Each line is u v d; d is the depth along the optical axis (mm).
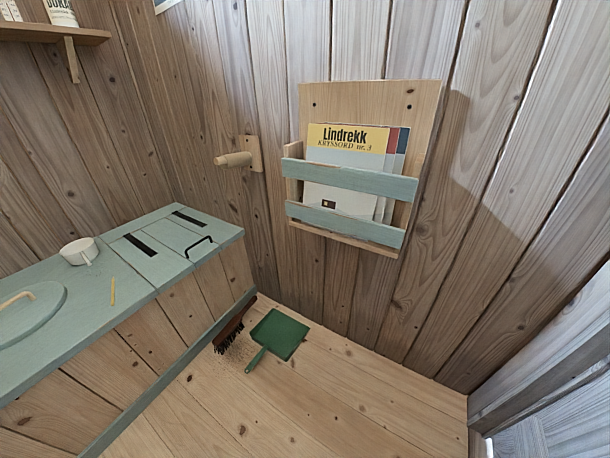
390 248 506
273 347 896
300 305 992
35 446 436
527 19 278
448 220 478
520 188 378
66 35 579
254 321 1008
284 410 699
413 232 538
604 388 324
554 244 386
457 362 656
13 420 395
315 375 798
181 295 745
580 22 251
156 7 620
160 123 917
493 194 407
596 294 348
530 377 446
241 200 853
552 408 415
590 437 315
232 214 935
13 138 614
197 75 670
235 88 616
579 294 386
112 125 849
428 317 635
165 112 859
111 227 938
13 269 678
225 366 827
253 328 925
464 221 460
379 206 501
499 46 309
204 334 879
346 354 866
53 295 576
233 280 979
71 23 593
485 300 514
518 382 480
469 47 329
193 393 740
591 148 303
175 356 778
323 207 564
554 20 264
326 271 782
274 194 739
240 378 789
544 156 339
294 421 671
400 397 721
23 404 409
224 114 688
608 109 278
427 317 639
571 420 362
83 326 514
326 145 509
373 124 455
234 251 938
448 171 434
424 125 405
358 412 690
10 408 389
